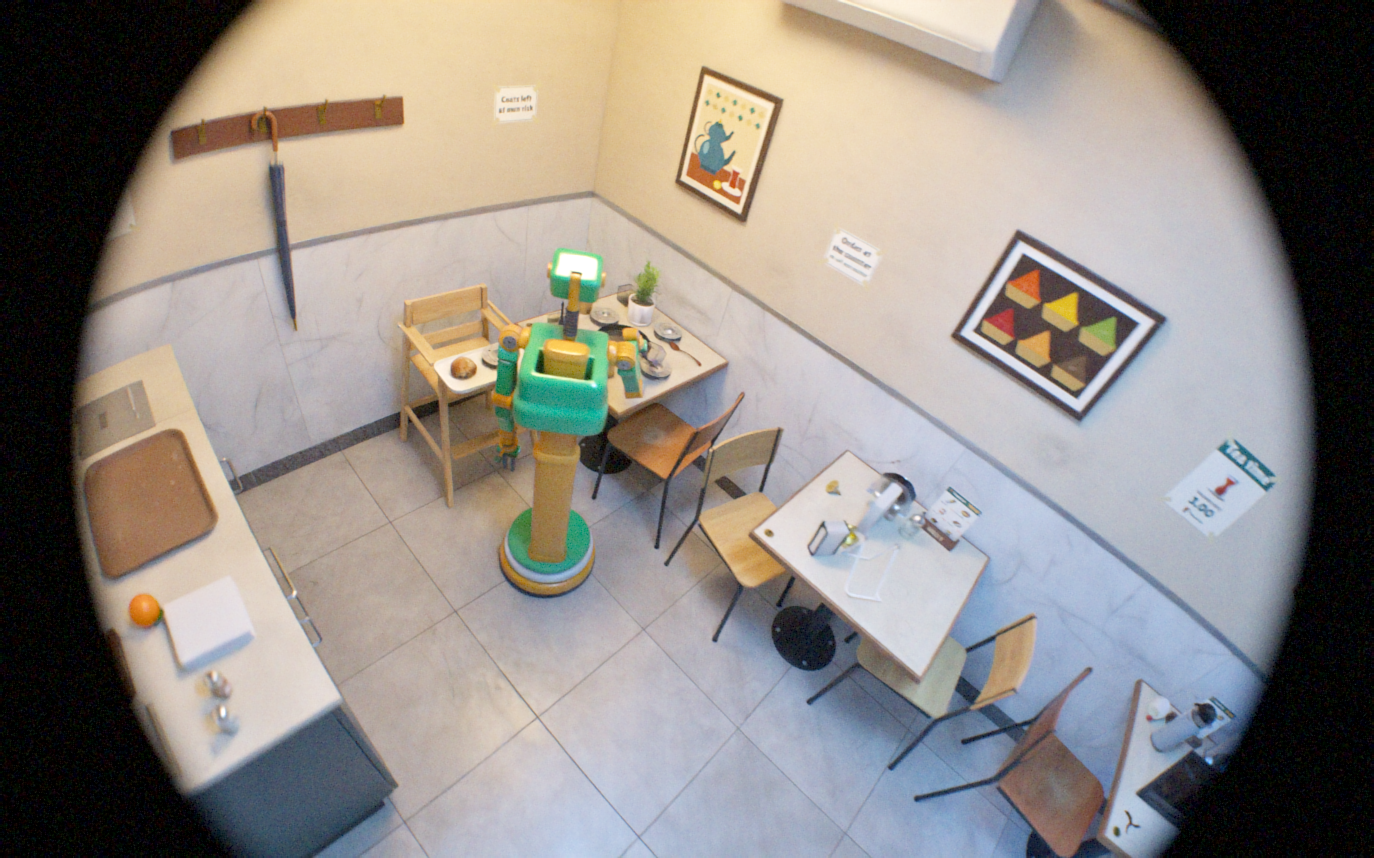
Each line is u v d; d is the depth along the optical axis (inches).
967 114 60.95
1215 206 47.51
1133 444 62.65
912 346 77.99
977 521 81.69
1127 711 75.03
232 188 62.00
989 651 88.98
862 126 69.93
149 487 48.17
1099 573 71.38
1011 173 60.51
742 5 73.15
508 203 96.31
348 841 59.87
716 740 81.40
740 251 91.51
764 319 93.80
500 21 74.36
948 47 53.56
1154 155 49.82
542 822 67.91
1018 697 88.26
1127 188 53.02
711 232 93.96
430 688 76.38
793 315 89.54
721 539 86.83
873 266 77.01
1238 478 55.09
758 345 96.94
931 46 55.06
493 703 77.32
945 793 75.64
